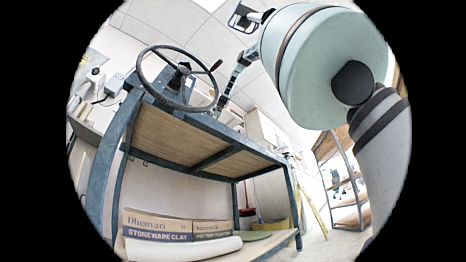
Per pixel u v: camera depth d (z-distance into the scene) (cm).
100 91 58.3
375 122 9.5
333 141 88.4
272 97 234.7
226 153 72.6
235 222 105.3
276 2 94.6
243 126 221.0
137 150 70.5
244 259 29.7
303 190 94.3
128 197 54.4
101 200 11.7
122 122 23.2
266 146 206.7
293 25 15.1
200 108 41.2
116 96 72.6
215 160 78.2
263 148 78.5
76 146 31.7
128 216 26.5
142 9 71.9
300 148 439.2
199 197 99.8
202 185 109.0
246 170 114.0
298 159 391.5
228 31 131.3
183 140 65.5
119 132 21.7
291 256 50.6
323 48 13.2
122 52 84.4
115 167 55.9
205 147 73.2
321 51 13.7
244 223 119.0
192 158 84.9
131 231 23.7
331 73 16.8
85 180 26.1
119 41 80.6
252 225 107.0
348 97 14.6
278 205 127.8
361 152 12.5
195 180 106.1
